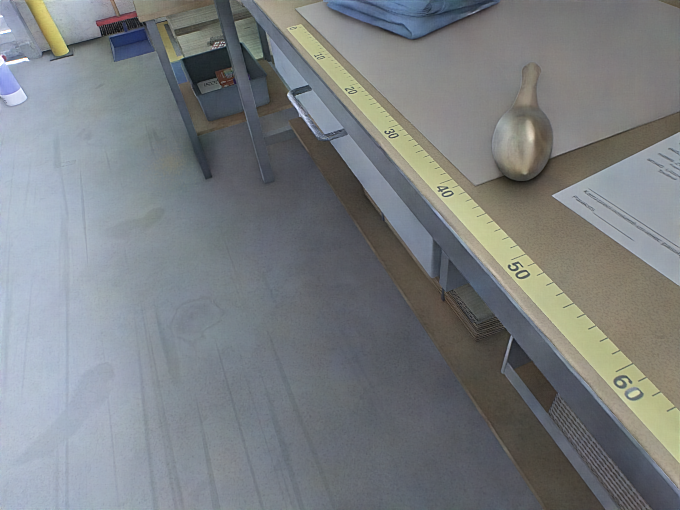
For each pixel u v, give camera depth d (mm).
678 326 300
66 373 1400
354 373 1305
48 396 1354
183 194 1920
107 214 1883
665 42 538
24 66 2954
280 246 1665
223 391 1308
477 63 549
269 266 1606
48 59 2989
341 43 622
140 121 2350
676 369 281
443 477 1102
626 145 425
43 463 1222
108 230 1817
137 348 1434
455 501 1066
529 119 381
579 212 375
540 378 1009
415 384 1265
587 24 587
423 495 1081
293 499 1103
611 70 510
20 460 1234
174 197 1913
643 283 324
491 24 615
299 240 1675
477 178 413
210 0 1534
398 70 557
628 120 447
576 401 294
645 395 272
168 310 1522
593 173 404
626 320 306
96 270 1677
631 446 259
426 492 1084
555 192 393
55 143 2291
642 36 553
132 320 1509
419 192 412
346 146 672
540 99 486
